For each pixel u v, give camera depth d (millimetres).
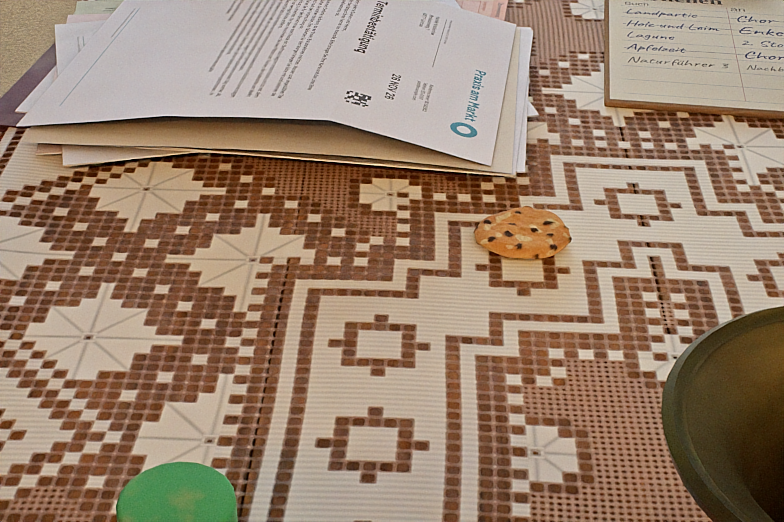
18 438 564
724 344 412
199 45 843
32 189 743
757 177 760
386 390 592
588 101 842
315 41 836
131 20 904
